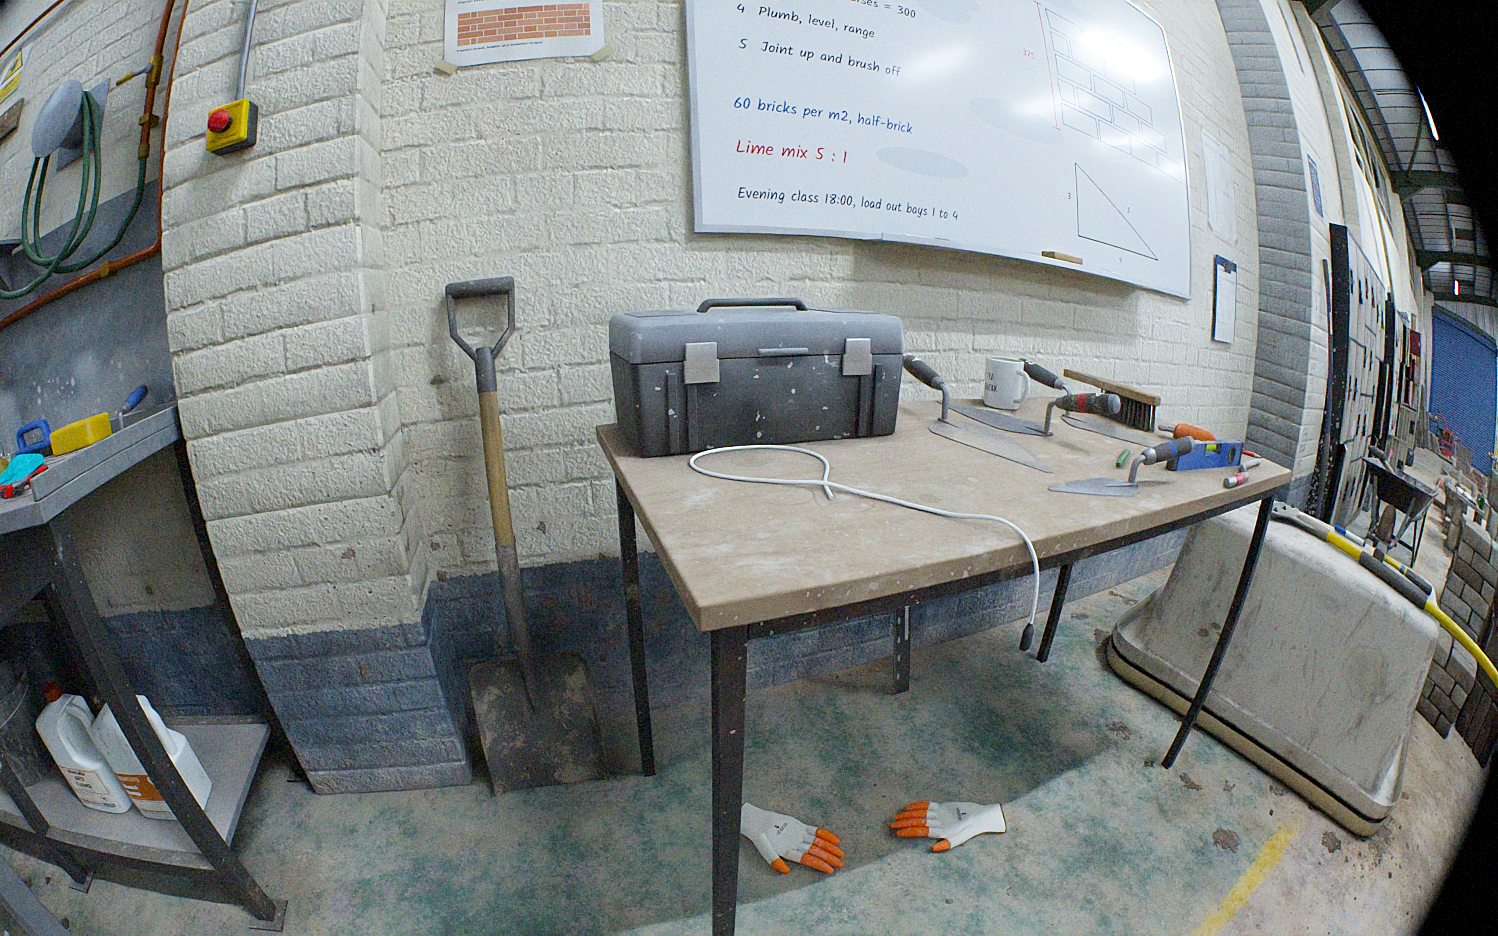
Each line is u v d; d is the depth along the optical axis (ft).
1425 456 13.698
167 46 1.889
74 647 2.869
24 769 2.063
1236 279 4.942
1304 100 3.202
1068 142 3.774
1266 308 5.177
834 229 3.637
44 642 2.959
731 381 2.531
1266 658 3.115
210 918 2.296
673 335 2.398
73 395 2.536
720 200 3.399
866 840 3.325
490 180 3.052
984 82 3.433
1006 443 2.691
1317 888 1.563
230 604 2.967
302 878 2.839
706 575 1.573
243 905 2.491
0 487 1.488
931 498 2.027
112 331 2.528
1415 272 12.757
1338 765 2.177
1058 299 4.337
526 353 3.494
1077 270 4.010
